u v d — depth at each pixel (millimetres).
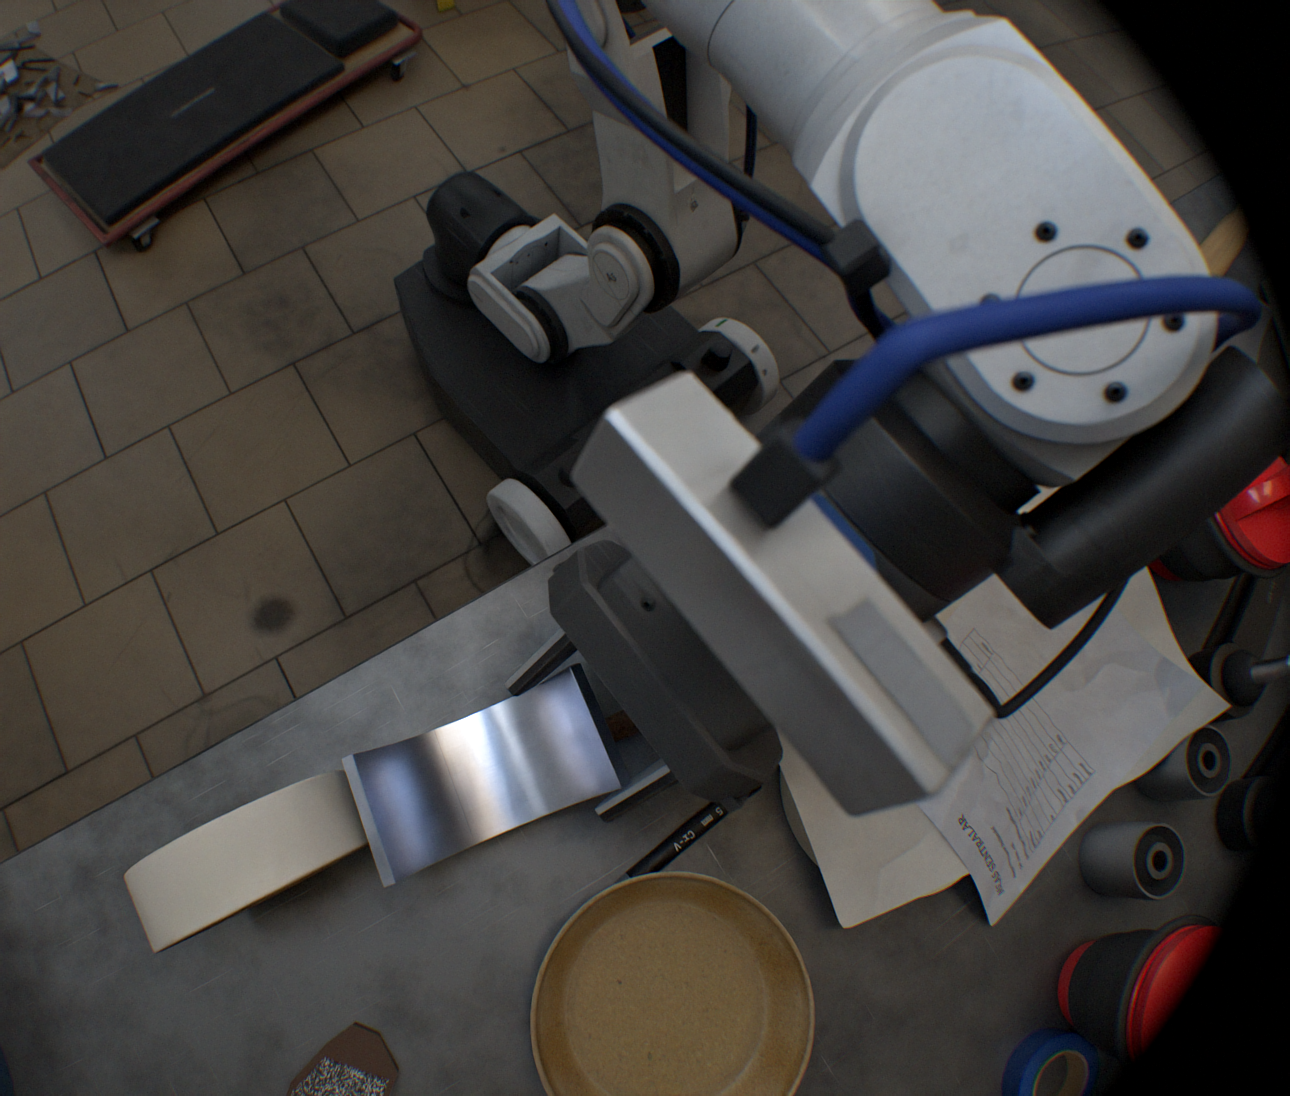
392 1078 344
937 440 196
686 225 793
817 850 362
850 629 121
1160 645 402
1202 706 365
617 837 388
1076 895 372
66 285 1577
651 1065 347
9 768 1234
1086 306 93
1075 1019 327
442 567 1356
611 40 627
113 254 1603
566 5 170
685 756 270
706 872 382
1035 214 152
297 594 1340
